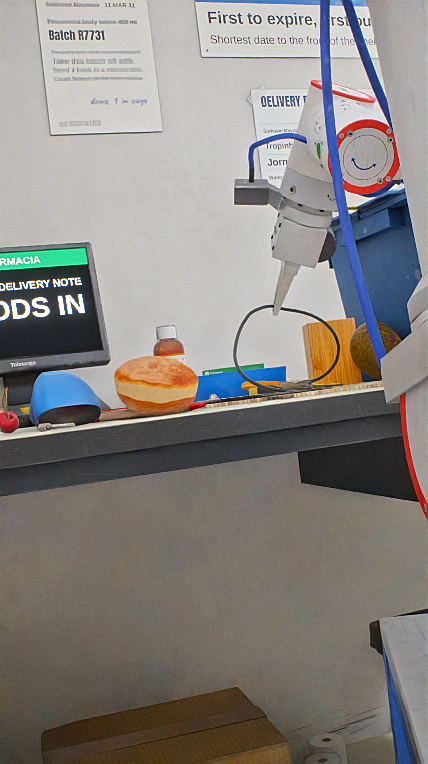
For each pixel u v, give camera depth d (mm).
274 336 1663
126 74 1593
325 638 1668
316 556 1669
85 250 1461
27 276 1418
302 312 1133
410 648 585
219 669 1600
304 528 1664
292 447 942
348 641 1682
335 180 556
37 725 1495
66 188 1553
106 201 1575
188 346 1610
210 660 1596
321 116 955
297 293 1682
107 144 1580
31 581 1504
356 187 914
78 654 1523
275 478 1651
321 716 1658
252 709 1352
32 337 1394
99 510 1546
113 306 1570
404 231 1181
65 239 1549
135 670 1552
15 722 1484
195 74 1638
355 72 1743
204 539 1603
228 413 887
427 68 488
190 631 1587
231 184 1650
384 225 1181
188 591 1589
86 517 1538
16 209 1525
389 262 1232
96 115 1573
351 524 1695
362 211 1231
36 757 1492
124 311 1576
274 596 1639
